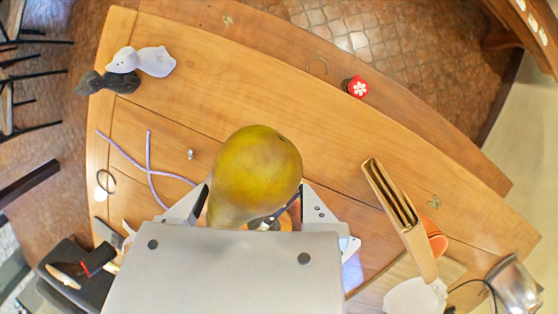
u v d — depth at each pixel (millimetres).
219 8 505
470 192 359
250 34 533
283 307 75
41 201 1461
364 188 361
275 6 871
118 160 360
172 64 280
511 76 834
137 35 274
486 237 412
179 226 110
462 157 638
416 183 354
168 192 381
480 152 627
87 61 959
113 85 253
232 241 102
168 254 96
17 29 459
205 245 101
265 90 306
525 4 378
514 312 313
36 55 872
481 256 442
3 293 1409
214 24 523
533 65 666
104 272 1494
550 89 551
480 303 575
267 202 129
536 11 373
